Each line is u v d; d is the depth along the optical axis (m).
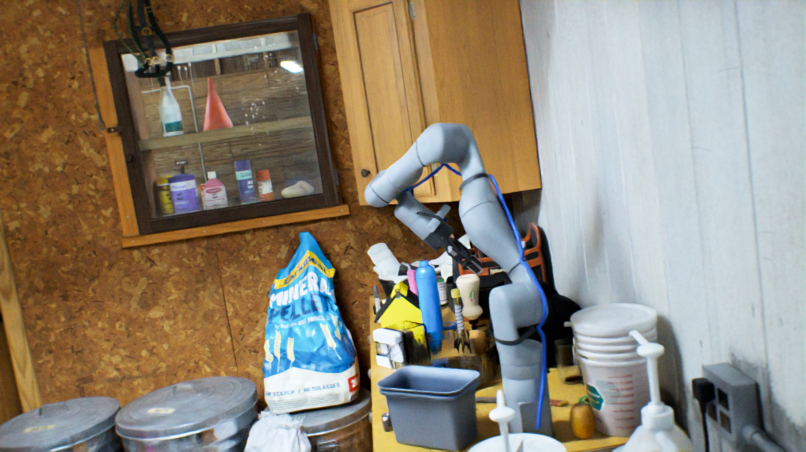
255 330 3.180
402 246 3.169
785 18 0.987
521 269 1.605
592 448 1.538
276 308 2.965
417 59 2.521
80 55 3.012
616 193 1.781
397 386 1.724
